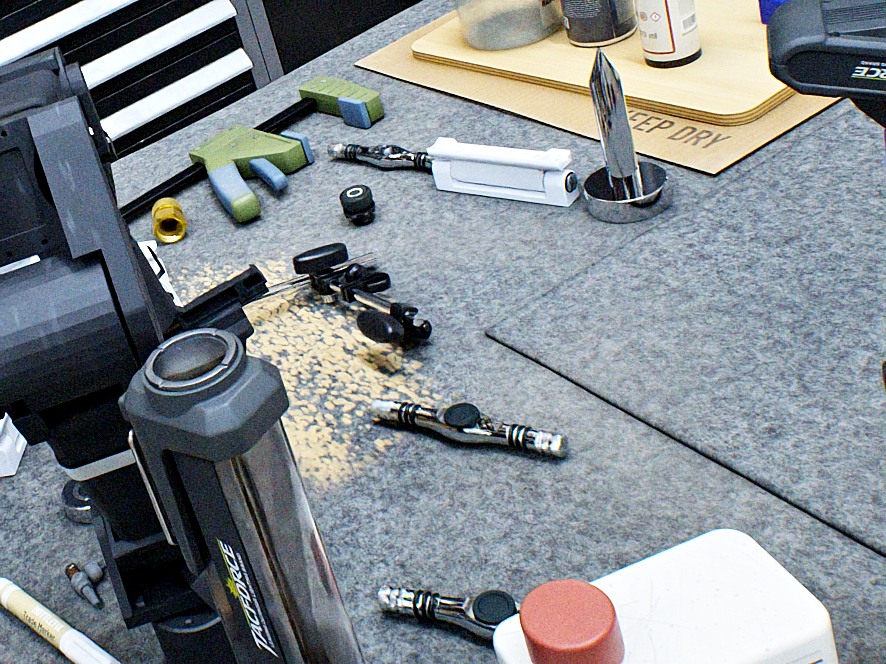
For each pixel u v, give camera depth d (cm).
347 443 96.0
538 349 97.5
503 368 97.7
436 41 148.7
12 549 97.9
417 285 110.6
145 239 133.4
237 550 48.8
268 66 256.2
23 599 90.5
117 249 54.8
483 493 87.4
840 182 103.9
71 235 55.0
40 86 68.9
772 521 78.3
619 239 107.3
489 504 86.3
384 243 118.1
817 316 91.4
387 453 93.7
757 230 101.8
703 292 97.3
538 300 102.7
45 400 55.7
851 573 73.7
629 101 124.3
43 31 232.3
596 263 104.5
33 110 57.7
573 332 98.0
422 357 101.9
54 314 54.5
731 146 113.2
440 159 122.0
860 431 81.5
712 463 83.5
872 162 104.7
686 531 79.6
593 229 109.7
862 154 106.0
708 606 53.5
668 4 123.0
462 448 91.7
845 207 101.0
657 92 122.7
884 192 101.1
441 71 144.3
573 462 87.3
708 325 94.0
